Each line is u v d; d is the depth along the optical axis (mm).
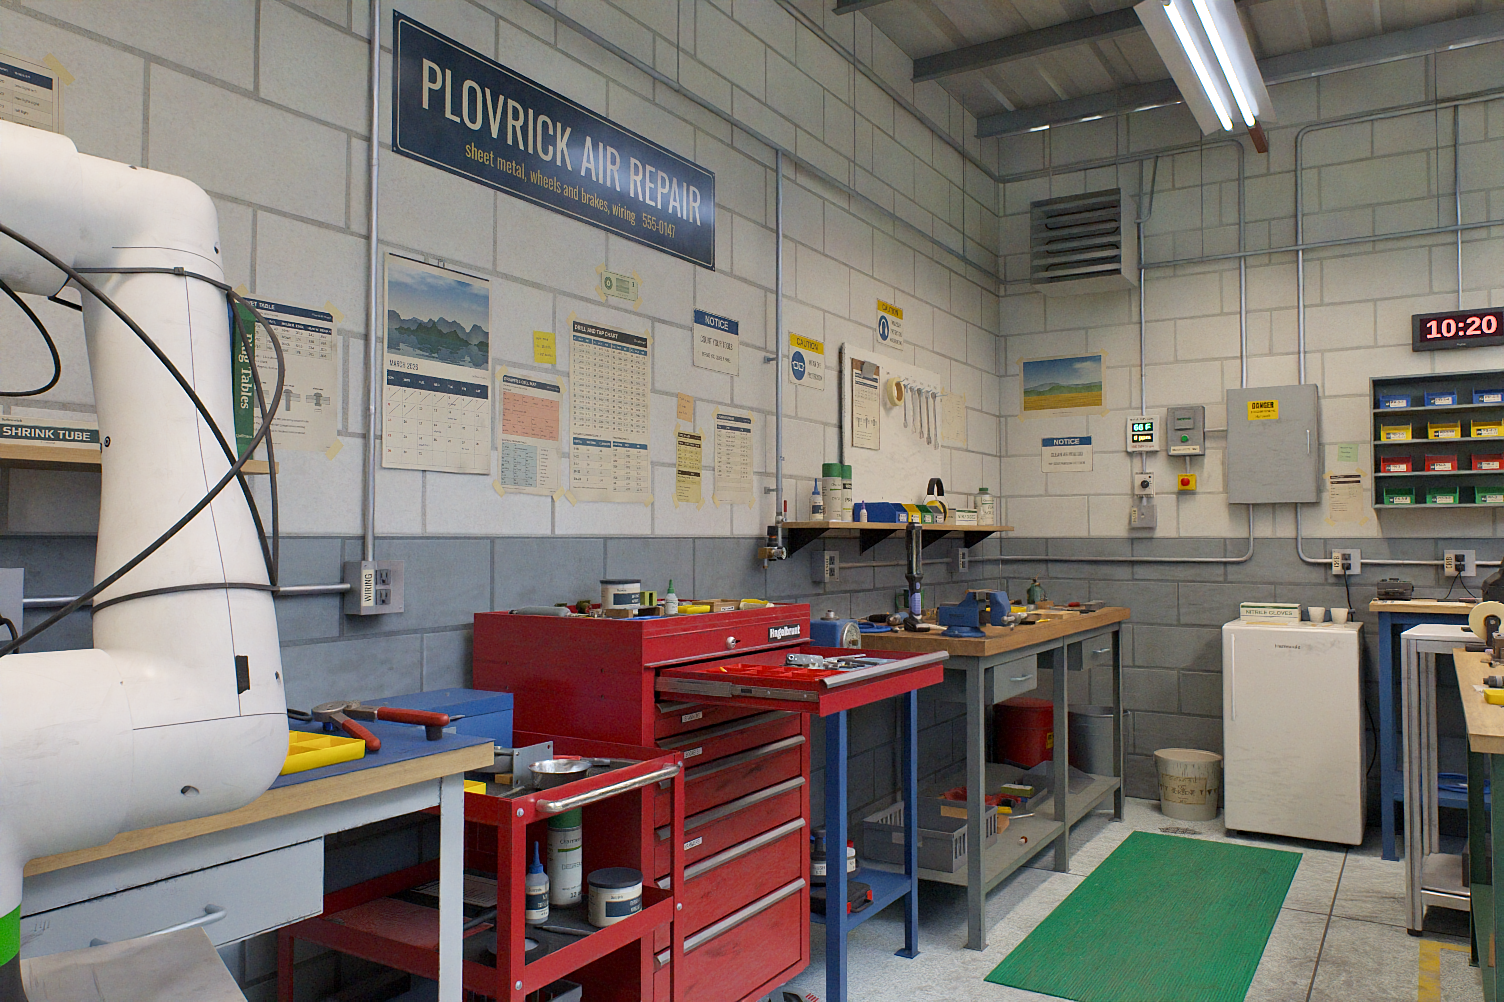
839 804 2770
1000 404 5450
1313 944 3238
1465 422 4426
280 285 2037
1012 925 3395
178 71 1879
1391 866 4009
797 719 2670
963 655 3242
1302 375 4724
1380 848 4241
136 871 1124
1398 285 4568
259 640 821
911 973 3020
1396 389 4556
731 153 3377
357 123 2191
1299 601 4729
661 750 2066
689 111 3186
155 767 743
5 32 1650
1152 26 3421
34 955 1048
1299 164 4754
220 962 857
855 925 2841
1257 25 4290
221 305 893
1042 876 3887
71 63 1730
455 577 2393
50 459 1485
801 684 2023
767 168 3562
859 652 2590
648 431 2989
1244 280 4859
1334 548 4664
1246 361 4850
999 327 5467
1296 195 4760
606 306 2851
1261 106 4068
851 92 4091
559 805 1700
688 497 3146
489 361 2481
